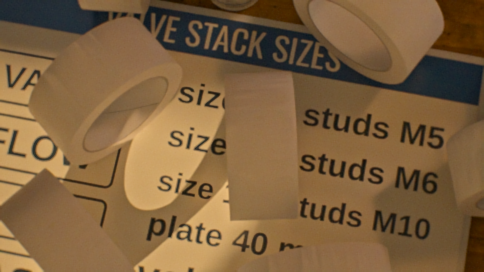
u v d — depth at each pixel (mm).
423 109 891
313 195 868
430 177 872
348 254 748
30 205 763
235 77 806
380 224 860
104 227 861
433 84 898
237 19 918
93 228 754
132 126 871
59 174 875
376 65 876
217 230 860
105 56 793
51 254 747
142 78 801
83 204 867
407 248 854
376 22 803
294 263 745
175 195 869
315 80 900
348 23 896
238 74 814
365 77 900
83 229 753
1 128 888
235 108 780
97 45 796
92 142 853
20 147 883
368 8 804
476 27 917
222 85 899
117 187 872
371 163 877
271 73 813
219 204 867
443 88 897
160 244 857
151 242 857
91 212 865
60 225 752
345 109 891
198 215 864
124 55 796
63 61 794
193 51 909
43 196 765
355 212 864
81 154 833
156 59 807
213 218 863
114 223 862
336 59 906
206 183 872
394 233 858
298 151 880
